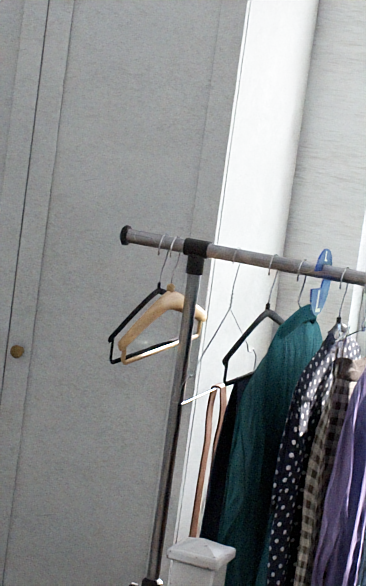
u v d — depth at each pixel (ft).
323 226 14.544
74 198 13.279
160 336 13.139
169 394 13.131
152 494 13.277
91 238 13.261
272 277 14.461
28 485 13.631
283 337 9.622
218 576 9.047
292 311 14.703
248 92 13.010
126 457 13.323
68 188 13.289
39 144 13.314
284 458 9.244
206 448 10.139
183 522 13.355
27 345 13.500
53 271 13.394
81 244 13.293
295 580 9.372
